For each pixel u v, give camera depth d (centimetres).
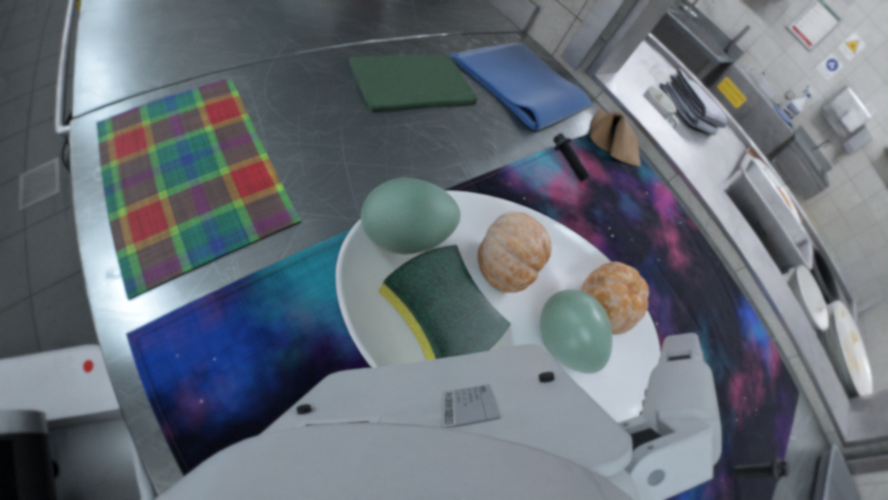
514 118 46.6
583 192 43.5
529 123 46.1
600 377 30.2
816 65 155.6
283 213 28.7
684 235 47.9
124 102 28.0
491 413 7.1
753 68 184.1
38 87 105.1
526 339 29.8
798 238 58.9
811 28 147.8
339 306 26.7
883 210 146.3
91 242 21.3
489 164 40.3
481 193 37.4
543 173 42.5
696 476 5.4
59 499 43.6
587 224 40.8
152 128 27.7
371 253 28.1
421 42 49.0
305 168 31.9
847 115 144.2
